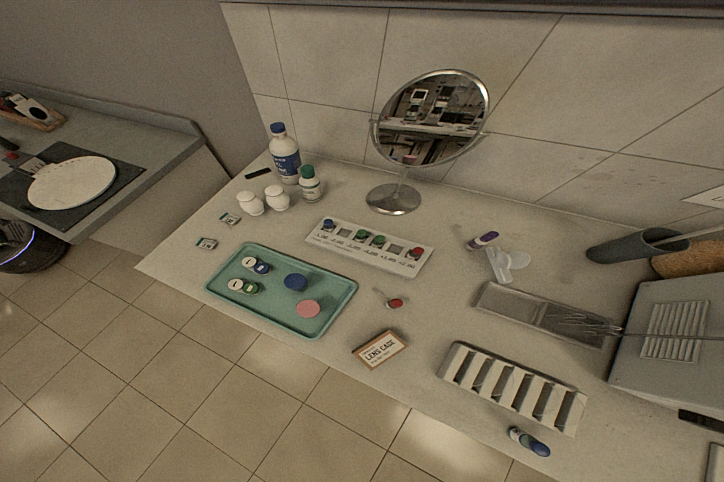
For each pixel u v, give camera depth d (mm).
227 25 394
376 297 427
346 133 495
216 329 1314
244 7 349
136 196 691
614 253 372
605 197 393
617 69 254
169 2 398
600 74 263
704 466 289
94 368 1302
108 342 1357
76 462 1116
